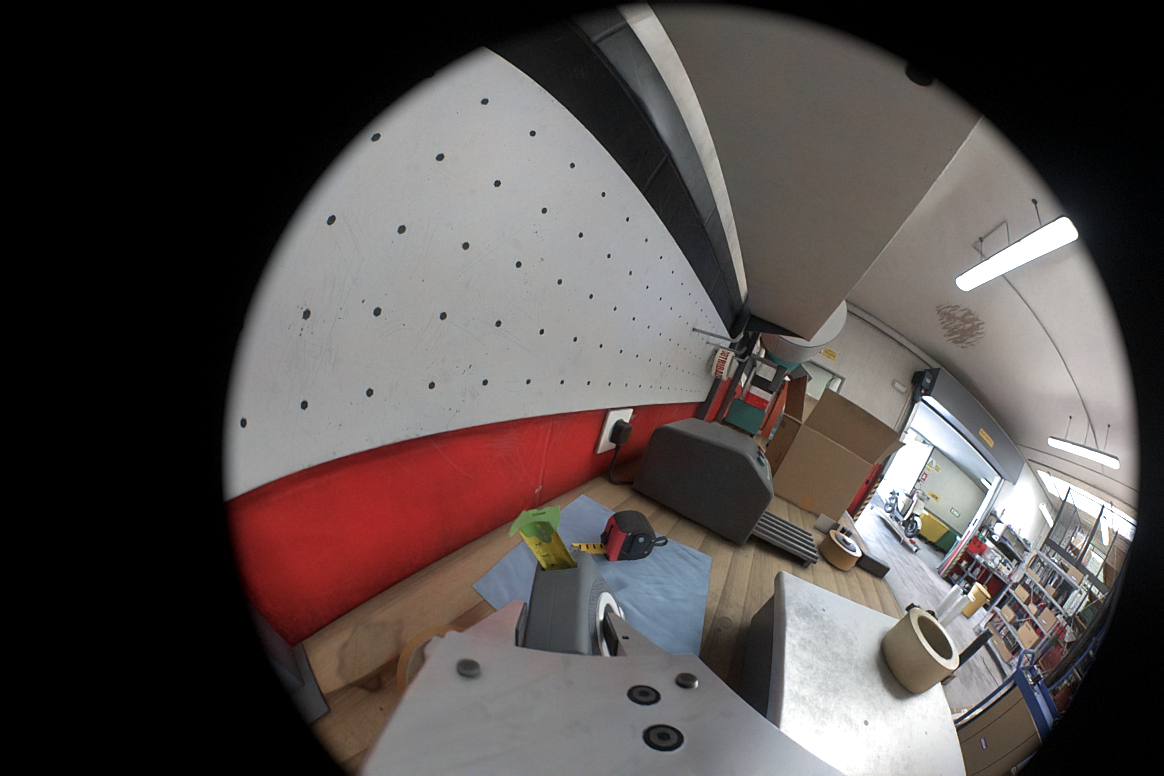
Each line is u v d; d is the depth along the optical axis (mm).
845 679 144
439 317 102
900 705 108
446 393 136
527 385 215
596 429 422
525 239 123
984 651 1141
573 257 174
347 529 78
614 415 439
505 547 258
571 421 346
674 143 160
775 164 162
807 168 147
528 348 193
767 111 79
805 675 146
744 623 301
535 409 241
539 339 199
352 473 81
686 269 361
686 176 226
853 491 760
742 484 435
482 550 235
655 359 447
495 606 187
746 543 495
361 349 58
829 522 675
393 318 70
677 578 340
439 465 168
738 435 556
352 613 68
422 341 98
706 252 424
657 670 57
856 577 515
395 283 59
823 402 679
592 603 123
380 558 113
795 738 92
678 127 139
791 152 131
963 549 2918
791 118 78
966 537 2948
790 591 248
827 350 3322
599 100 60
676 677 53
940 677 106
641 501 489
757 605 341
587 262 192
